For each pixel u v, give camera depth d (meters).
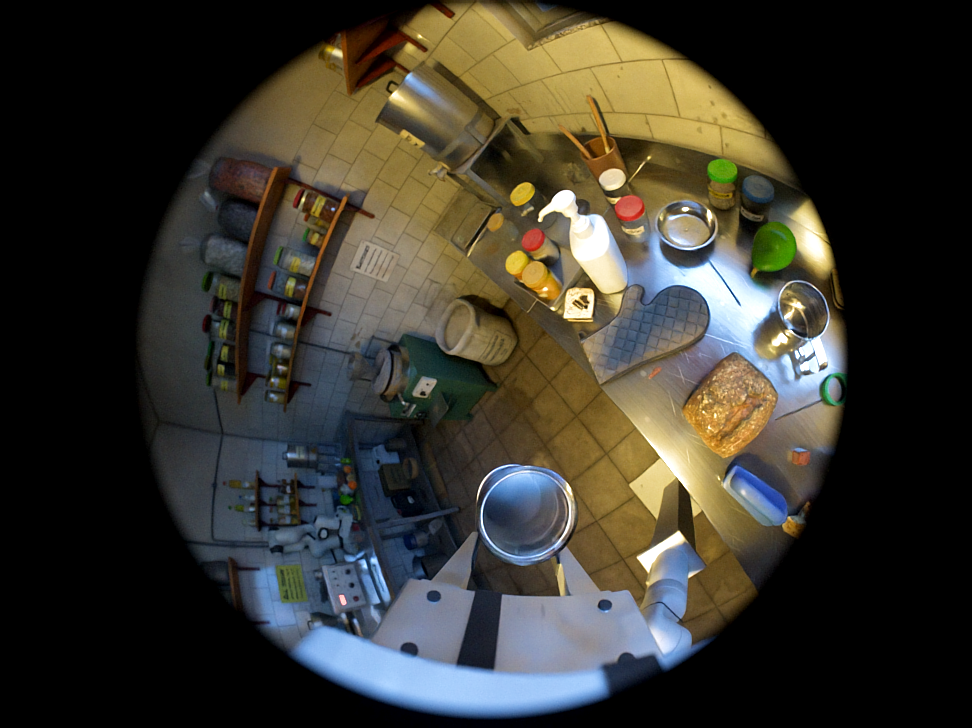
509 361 1.855
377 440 2.443
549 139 0.694
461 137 0.609
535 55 0.311
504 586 1.381
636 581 0.837
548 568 1.217
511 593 1.322
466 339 1.491
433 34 0.315
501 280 0.804
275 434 1.649
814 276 0.179
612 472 1.152
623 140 0.456
